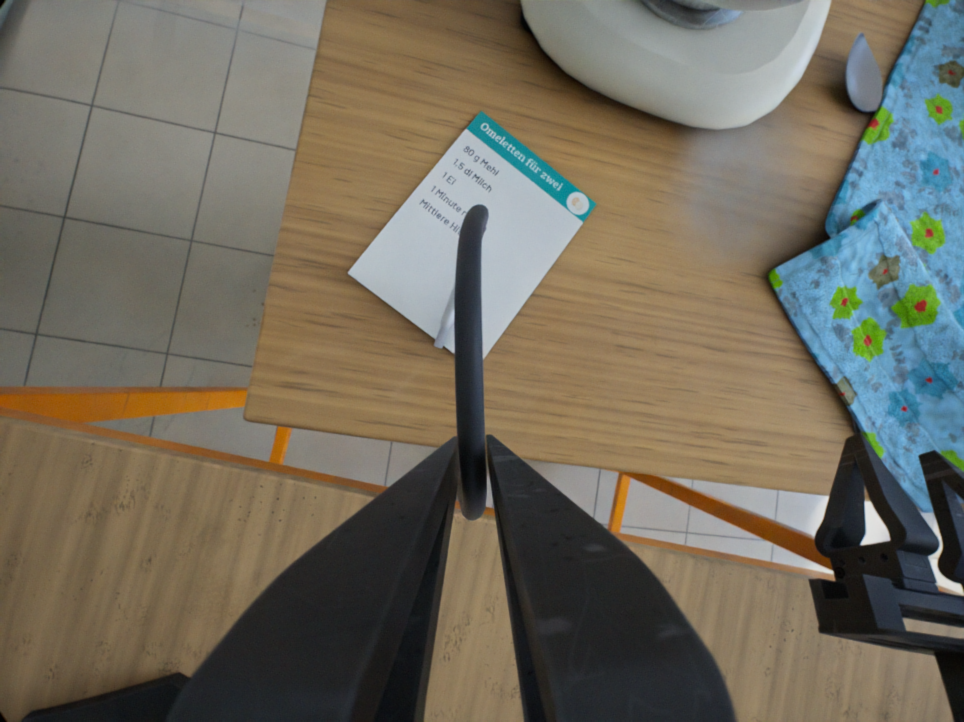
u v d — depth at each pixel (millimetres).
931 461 272
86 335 1048
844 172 346
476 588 287
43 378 1027
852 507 248
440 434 281
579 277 303
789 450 322
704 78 290
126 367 1058
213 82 1132
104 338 1054
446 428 282
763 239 330
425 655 80
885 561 212
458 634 283
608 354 303
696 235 320
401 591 63
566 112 309
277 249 272
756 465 317
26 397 328
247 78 1147
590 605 56
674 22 286
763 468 318
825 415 329
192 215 1104
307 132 279
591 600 57
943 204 353
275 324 269
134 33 1108
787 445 322
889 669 334
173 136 1108
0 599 243
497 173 297
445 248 288
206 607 260
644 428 304
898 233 316
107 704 241
